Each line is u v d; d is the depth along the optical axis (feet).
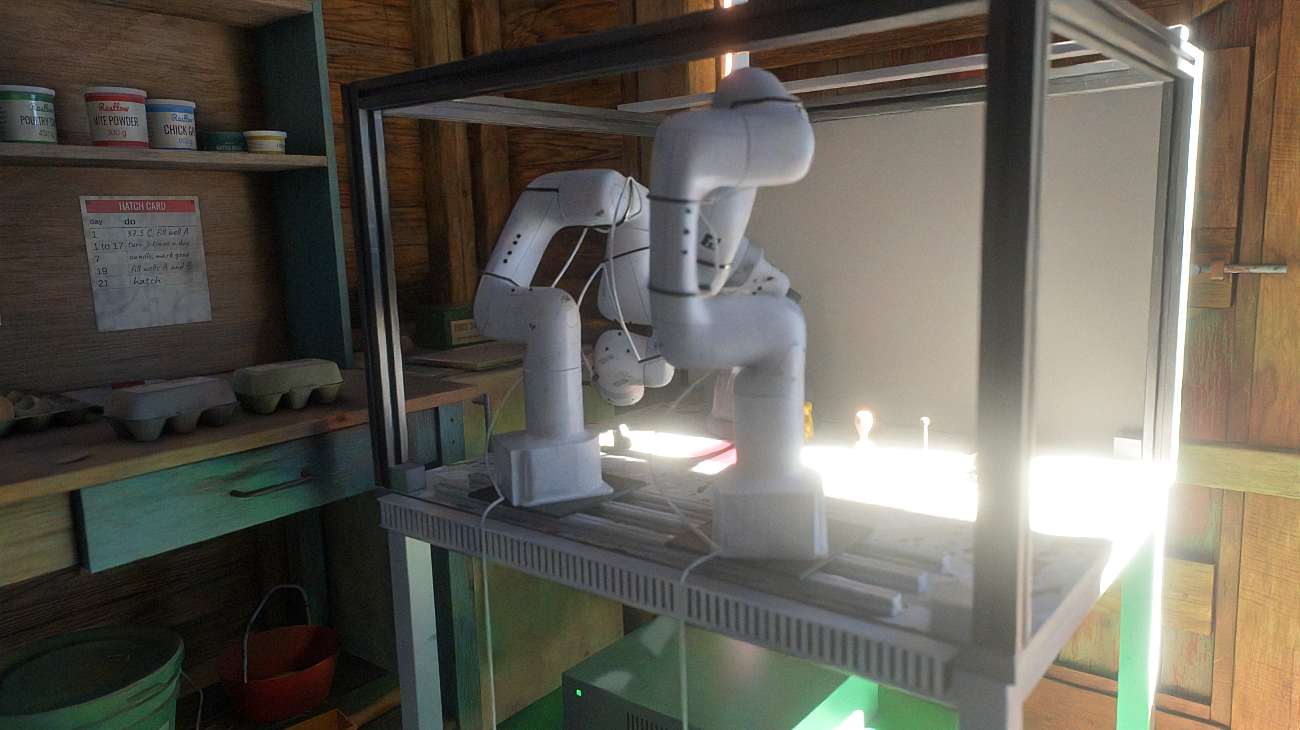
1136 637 4.695
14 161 4.904
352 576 6.725
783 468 3.322
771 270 3.902
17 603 5.675
